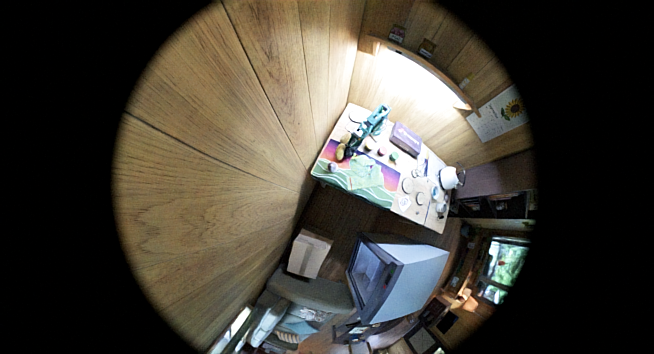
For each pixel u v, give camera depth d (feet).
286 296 2.041
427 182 2.125
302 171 2.001
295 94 0.730
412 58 0.559
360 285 2.703
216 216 0.483
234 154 0.507
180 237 0.200
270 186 1.121
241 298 0.936
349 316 3.289
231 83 0.246
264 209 1.171
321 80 0.917
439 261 1.293
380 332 2.582
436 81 0.768
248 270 1.118
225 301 0.499
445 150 1.933
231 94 0.286
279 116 0.730
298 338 1.675
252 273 1.289
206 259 0.374
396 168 2.171
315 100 1.095
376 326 1.867
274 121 0.712
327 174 2.140
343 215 4.376
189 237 0.260
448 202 2.029
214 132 0.315
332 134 2.280
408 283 1.260
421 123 1.871
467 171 1.609
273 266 2.890
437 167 2.193
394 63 0.977
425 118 1.668
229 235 0.646
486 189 0.837
